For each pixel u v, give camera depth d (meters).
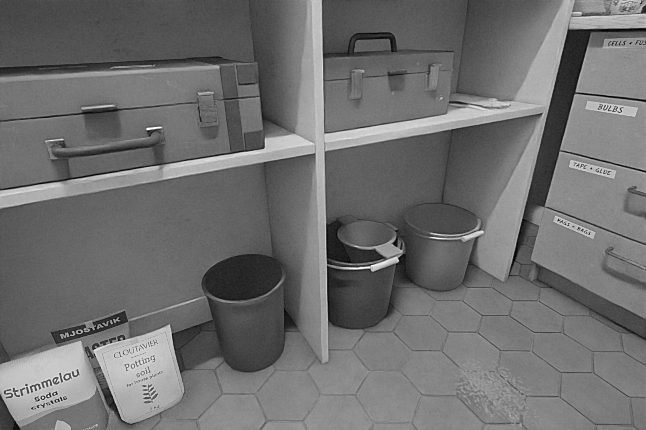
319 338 1.057
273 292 0.969
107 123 0.621
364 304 1.156
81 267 1.008
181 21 0.905
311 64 0.737
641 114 0.991
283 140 0.830
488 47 1.254
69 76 0.574
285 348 1.145
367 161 1.340
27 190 0.588
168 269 1.131
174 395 0.963
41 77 0.559
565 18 1.029
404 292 1.378
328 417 0.937
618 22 0.966
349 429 0.907
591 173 1.132
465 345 1.141
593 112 1.090
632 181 1.043
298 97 0.823
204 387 1.025
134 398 0.899
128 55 0.879
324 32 1.085
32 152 0.587
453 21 1.289
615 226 1.106
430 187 1.551
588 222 1.182
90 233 0.987
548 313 1.261
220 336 1.032
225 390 1.015
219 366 1.091
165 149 0.679
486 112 1.061
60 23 0.800
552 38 1.070
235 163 0.732
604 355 1.095
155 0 0.864
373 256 1.172
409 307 1.303
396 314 1.273
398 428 0.907
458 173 1.495
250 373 1.064
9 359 1.000
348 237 1.272
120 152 0.646
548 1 1.057
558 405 0.953
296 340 1.174
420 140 1.425
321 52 0.729
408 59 0.910
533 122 1.175
